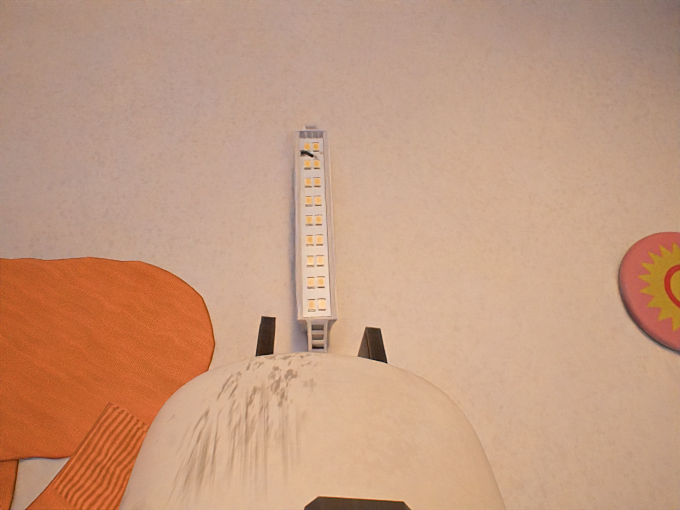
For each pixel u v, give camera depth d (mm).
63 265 189
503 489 170
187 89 230
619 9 274
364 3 262
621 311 200
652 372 191
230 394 83
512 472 172
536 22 265
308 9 257
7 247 193
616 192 224
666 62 260
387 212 211
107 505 155
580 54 258
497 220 213
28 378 170
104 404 170
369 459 72
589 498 171
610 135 237
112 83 229
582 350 192
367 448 73
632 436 180
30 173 207
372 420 78
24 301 182
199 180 211
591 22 268
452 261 204
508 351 190
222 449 73
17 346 175
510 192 220
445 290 198
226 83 233
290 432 74
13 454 160
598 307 200
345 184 215
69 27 241
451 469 77
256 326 187
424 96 239
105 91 227
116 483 158
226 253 198
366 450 73
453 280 200
